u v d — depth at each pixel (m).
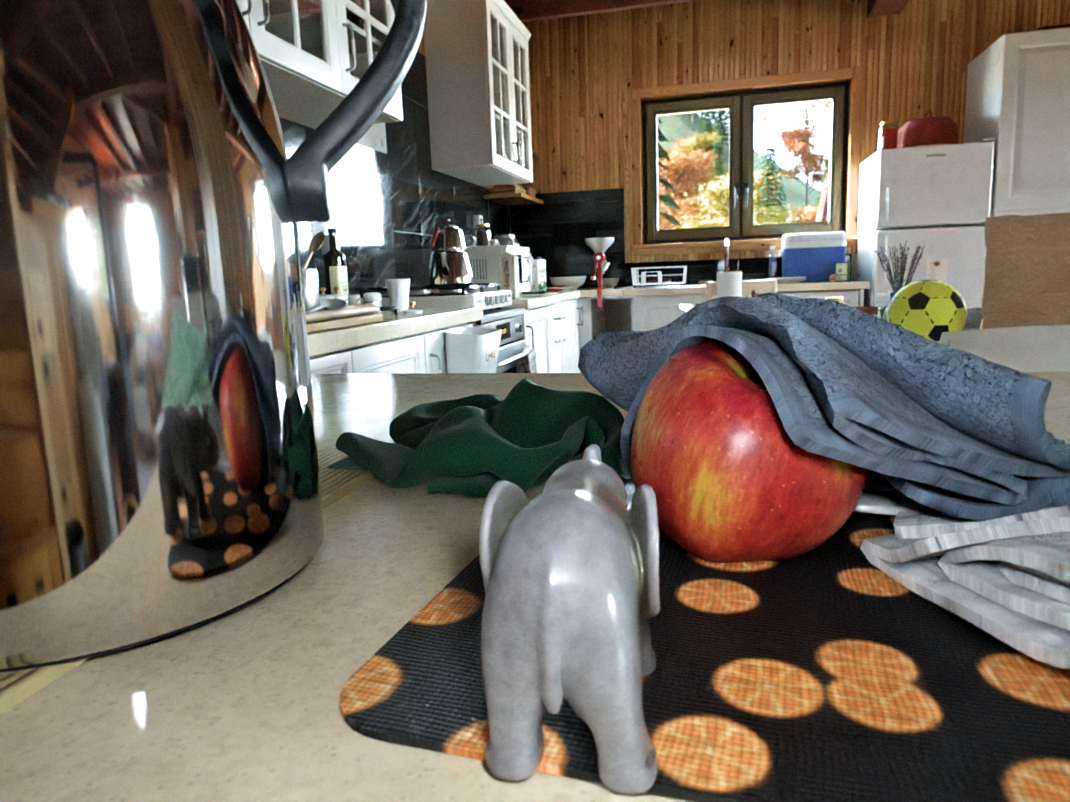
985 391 0.220
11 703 0.183
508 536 0.150
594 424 0.371
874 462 0.214
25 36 0.177
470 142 3.612
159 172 0.195
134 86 0.191
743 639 0.199
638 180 4.777
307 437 0.256
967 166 3.792
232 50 0.222
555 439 0.380
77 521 0.191
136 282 0.192
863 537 0.270
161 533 0.202
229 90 0.216
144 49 0.193
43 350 0.183
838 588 0.228
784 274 4.392
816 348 0.218
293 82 2.002
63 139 0.180
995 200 3.805
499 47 3.698
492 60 3.591
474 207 4.316
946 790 0.140
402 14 0.245
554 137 4.886
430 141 3.662
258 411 0.225
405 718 0.169
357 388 0.710
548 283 5.048
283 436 0.237
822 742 0.155
